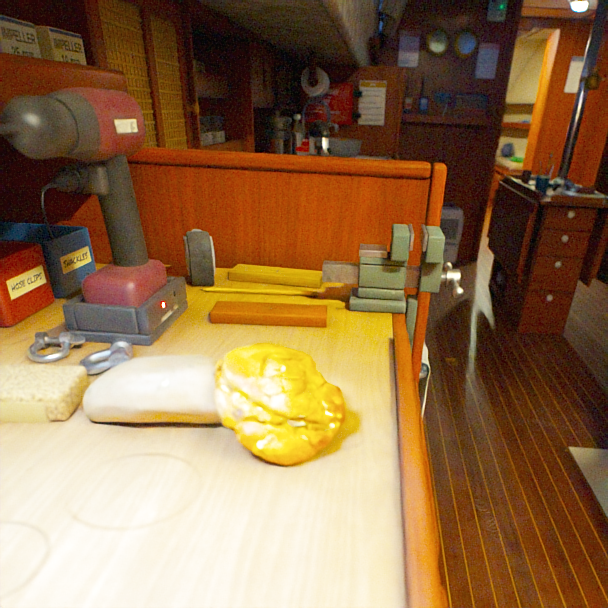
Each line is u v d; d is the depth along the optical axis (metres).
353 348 0.598
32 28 0.609
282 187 0.812
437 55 4.106
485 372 2.791
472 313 3.614
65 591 0.288
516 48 7.070
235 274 0.798
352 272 0.700
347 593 0.295
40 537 0.322
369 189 0.806
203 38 1.606
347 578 0.304
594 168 5.769
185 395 0.409
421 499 0.346
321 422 0.410
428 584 0.284
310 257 0.866
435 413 2.385
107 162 0.526
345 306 0.724
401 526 0.345
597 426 2.349
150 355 0.557
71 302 0.563
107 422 0.439
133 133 0.539
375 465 0.403
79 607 0.279
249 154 0.787
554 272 3.112
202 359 0.422
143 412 0.414
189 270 0.764
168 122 1.083
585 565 1.610
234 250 0.867
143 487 0.367
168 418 0.425
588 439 2.249
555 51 5.545
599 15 3.370
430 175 0.791
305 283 0.788
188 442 0.418
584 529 1.752
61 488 0.363
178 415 0.421
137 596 0.287
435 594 0.280
